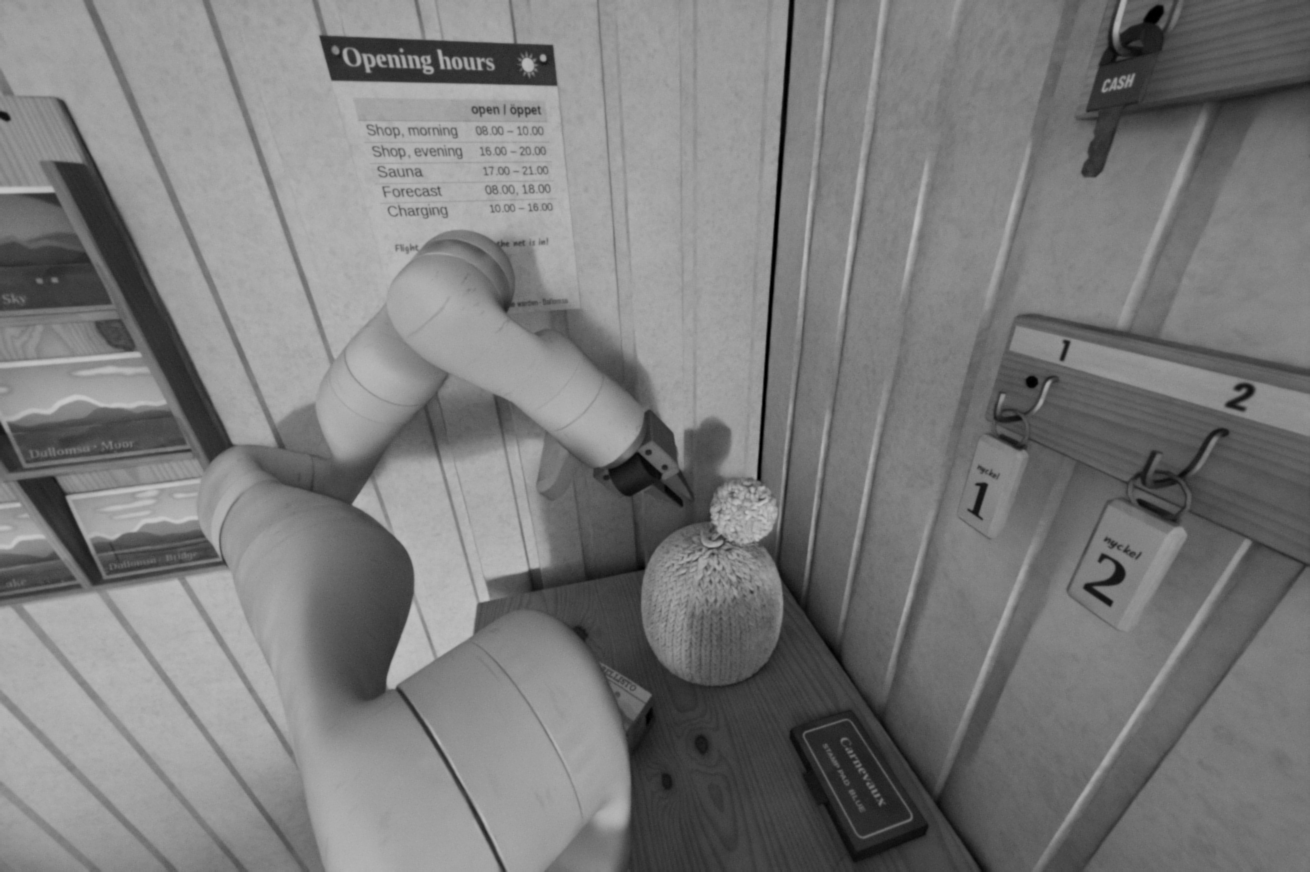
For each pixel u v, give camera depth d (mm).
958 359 362
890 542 469
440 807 150
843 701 528
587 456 405
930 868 394
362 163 476
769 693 539
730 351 669
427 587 709
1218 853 247
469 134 488
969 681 395
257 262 492
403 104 465
